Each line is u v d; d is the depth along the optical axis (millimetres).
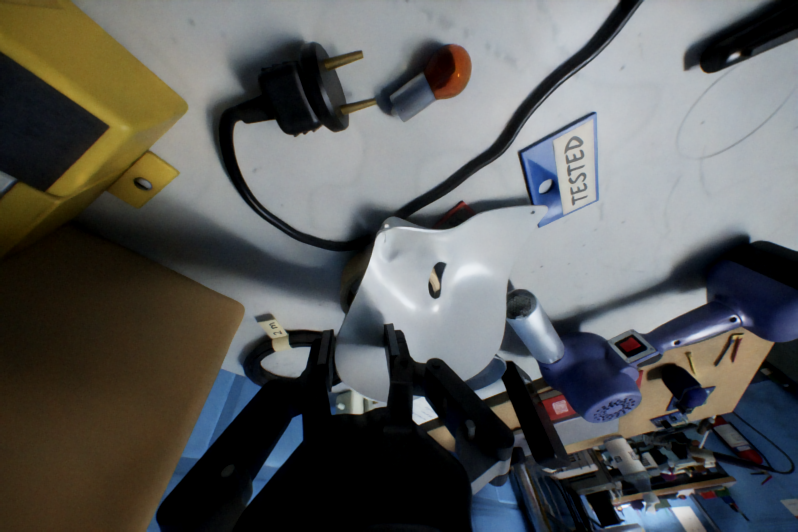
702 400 421
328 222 201
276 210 190
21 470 123
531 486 572
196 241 197
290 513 94
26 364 136
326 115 124
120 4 121
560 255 261
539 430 325
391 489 99
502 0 135
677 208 242
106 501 135
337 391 378
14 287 145
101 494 135
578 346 306
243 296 238
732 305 276
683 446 786
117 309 172
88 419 142
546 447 313
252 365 282
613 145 194
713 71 160
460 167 188
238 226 194
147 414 159
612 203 228
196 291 214
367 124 162
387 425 116
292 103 123
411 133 169
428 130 169
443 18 136
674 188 227
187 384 180
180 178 168
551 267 270
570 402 303
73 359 148
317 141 164
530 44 148
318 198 188
